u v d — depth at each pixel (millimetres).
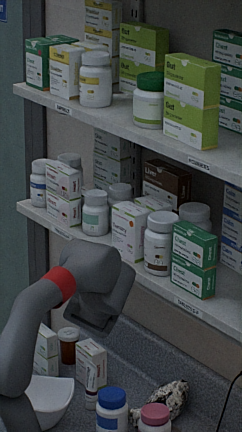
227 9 1508
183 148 1384
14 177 2422
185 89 1376
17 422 1183
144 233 1561
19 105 2318
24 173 2374
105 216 1665
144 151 1782
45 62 1662
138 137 1451
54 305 1200
